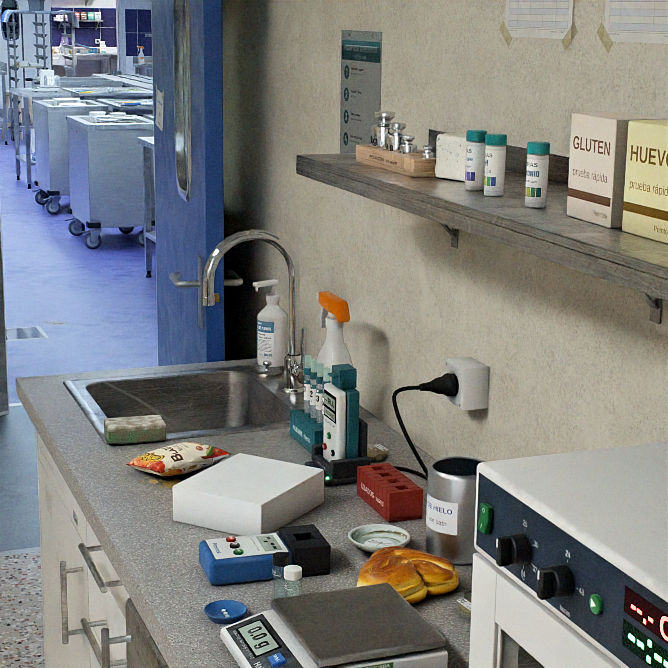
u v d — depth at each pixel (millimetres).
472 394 2366
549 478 1279
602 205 1658
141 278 8896
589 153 1680
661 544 1125
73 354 6937
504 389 2321
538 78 2142
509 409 2309
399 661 1685
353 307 2952
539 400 2210
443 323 2530
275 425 2743
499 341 2326
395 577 1917
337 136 2970
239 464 2328
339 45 2922
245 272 3680
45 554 3117
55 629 3049
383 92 2718
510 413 2307
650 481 1275
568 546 1166
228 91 3709
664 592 1039
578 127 1702
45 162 11581
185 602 1930
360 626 1736
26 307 7999
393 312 2748
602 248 1513
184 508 2216
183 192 3615
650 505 1213
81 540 2649
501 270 2301
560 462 1325
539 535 1213
